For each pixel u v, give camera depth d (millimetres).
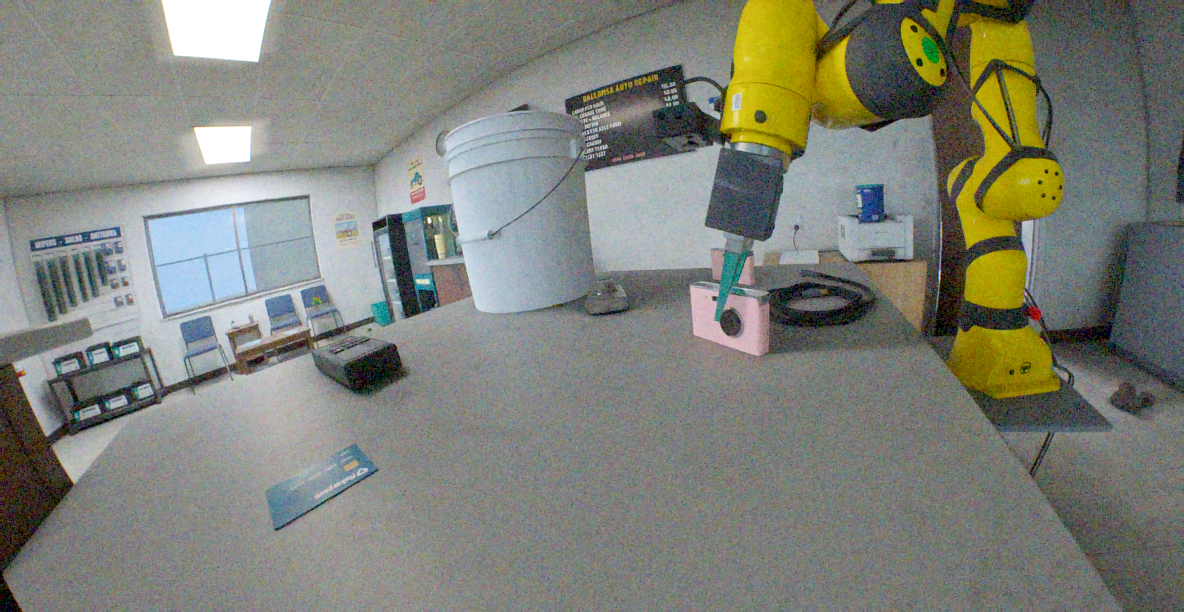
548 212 565
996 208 276
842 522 101
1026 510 56
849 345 268
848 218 1372
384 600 74
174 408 174
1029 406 229
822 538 96
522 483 164
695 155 2058
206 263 3063
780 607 72
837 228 1729
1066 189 855
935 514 81
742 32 254
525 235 552
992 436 102
